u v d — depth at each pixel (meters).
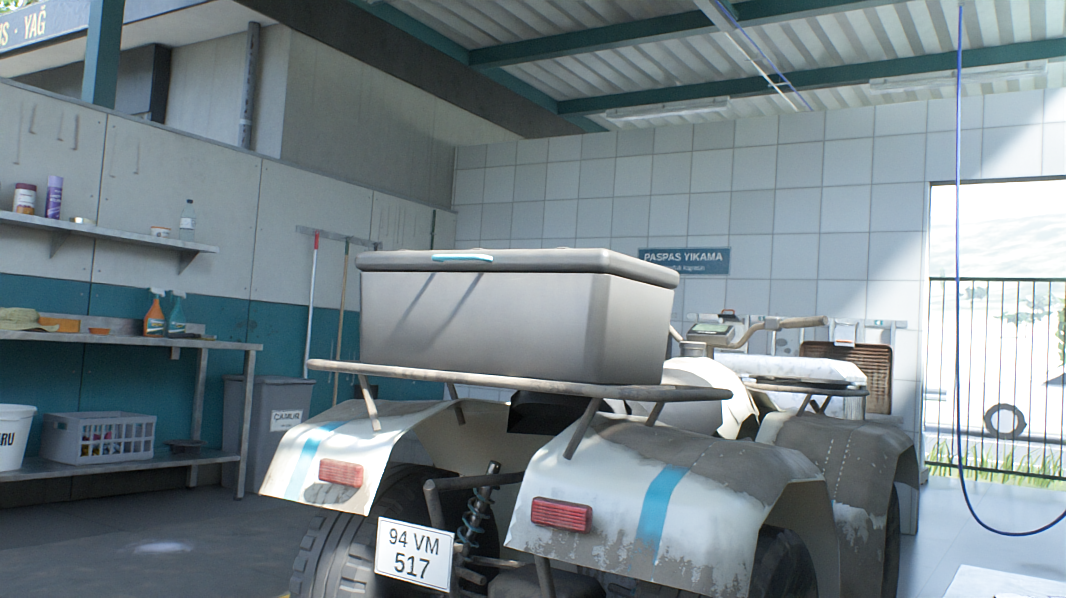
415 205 6.375
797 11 5.458
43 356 4.063
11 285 3.930
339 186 5.699
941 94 7.271
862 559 2.353
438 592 2.062
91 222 4.078
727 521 1.340
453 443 2.436
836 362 3.519
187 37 5.864
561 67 7.333
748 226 5.480
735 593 1.300
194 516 4.021
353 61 5.878
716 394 1.581
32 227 3.991
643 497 1.410
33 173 4.001
